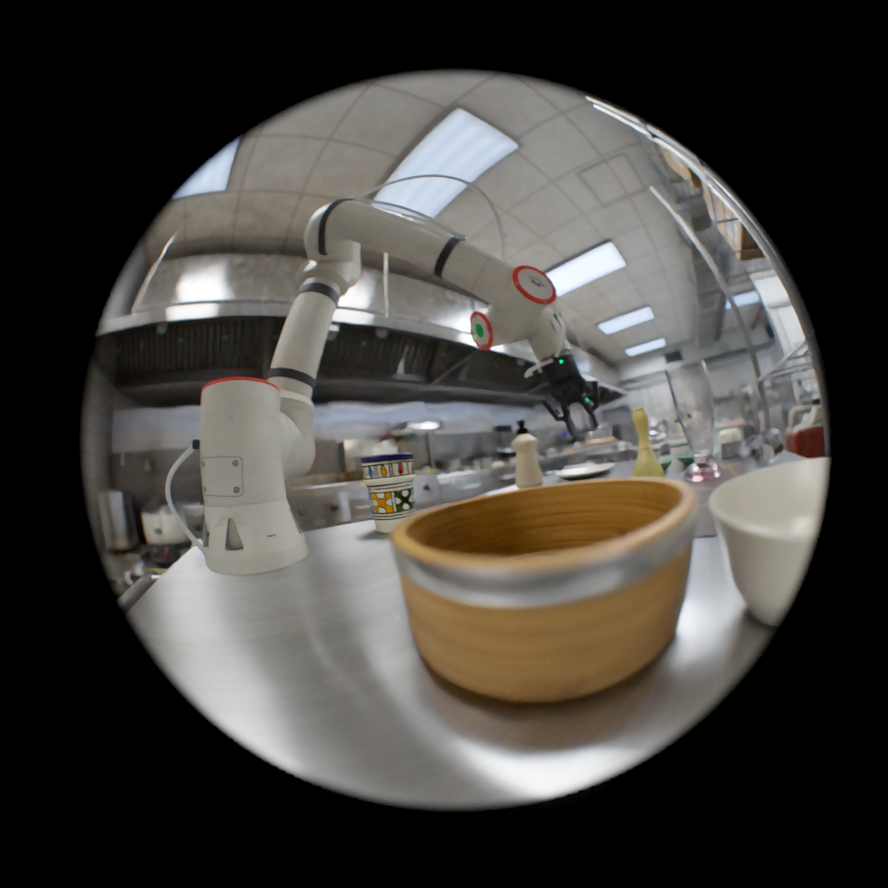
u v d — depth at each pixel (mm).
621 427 5648
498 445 3668
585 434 4551
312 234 324
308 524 1326
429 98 516
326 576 203
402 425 2383
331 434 2403
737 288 2114
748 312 2690
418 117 707
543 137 885
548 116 634
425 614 78
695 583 87
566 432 5011
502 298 368
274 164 733
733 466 278
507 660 57
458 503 180
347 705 56
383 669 84
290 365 372
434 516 161
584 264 2615
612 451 1761
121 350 708
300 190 1141
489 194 1629
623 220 1727
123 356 757
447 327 2794
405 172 1253
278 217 1331
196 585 128
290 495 1290
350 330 2244
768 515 62
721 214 200
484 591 61
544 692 51
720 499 79
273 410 266
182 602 91
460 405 3502
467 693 67
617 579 51
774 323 1215
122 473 821
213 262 1178
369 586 183
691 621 62
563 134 803
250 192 883
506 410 4084
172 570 138
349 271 437
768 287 1079
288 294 1692
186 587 117
